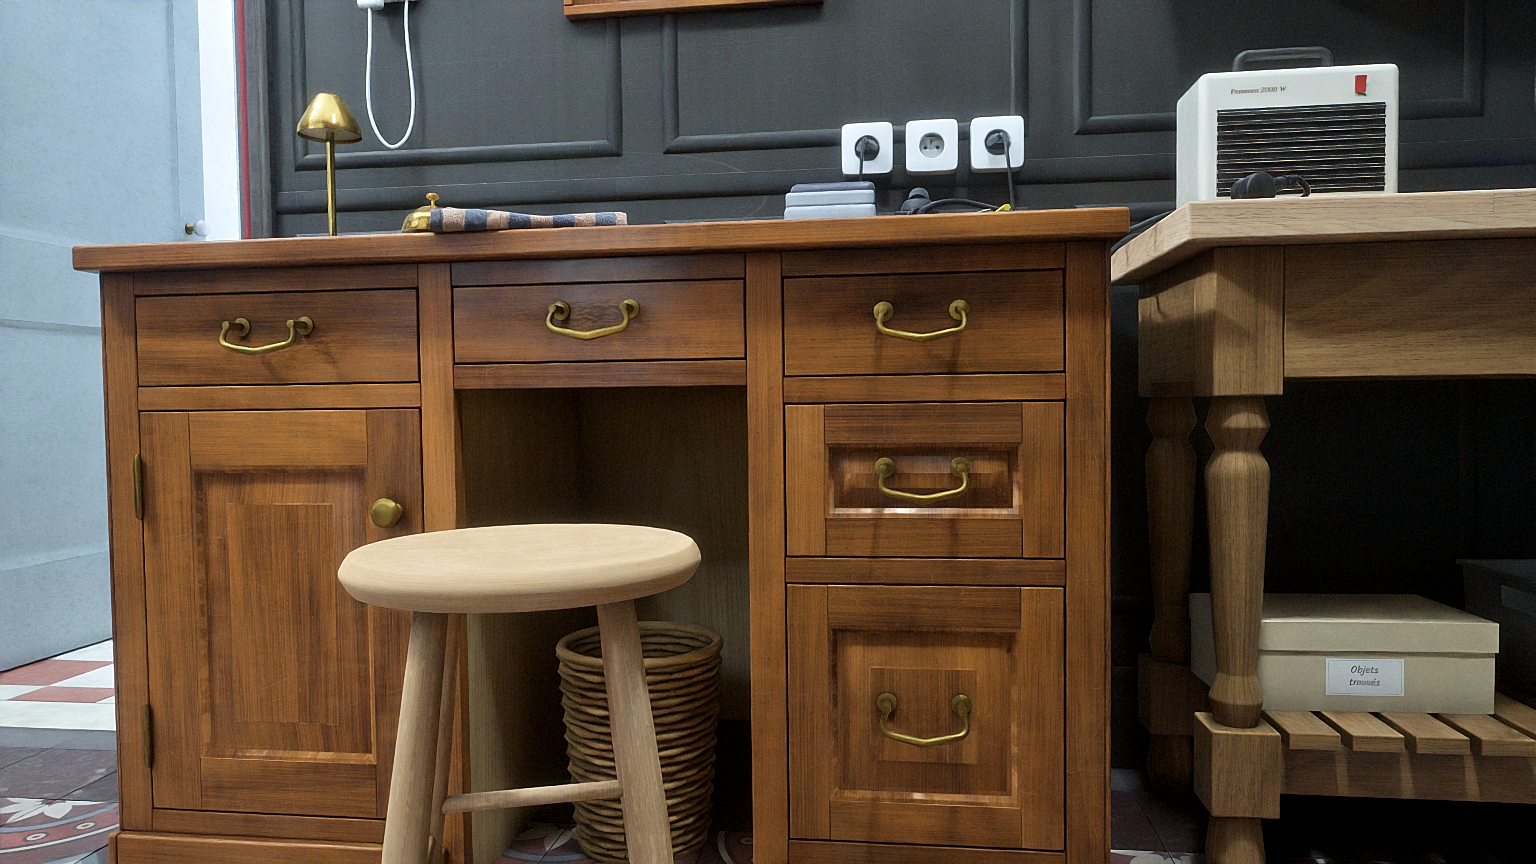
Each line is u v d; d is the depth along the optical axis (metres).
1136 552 1.564
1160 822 1.371
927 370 1.068
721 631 1.614
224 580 1.193
